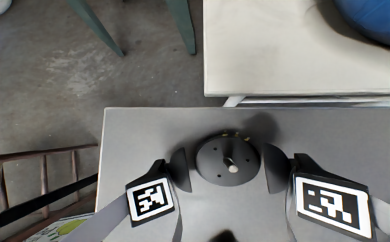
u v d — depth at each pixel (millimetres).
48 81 959
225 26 164
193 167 118
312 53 153
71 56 970
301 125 117
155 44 939
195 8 951
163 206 62
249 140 118
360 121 114
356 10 119
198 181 117
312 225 108
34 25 1019
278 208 111
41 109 938
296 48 155
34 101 949
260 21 161
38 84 961
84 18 636
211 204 114
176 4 564
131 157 123
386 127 112
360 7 115
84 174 869
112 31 972
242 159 99
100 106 913
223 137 101
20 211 318
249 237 110
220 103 865
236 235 110
